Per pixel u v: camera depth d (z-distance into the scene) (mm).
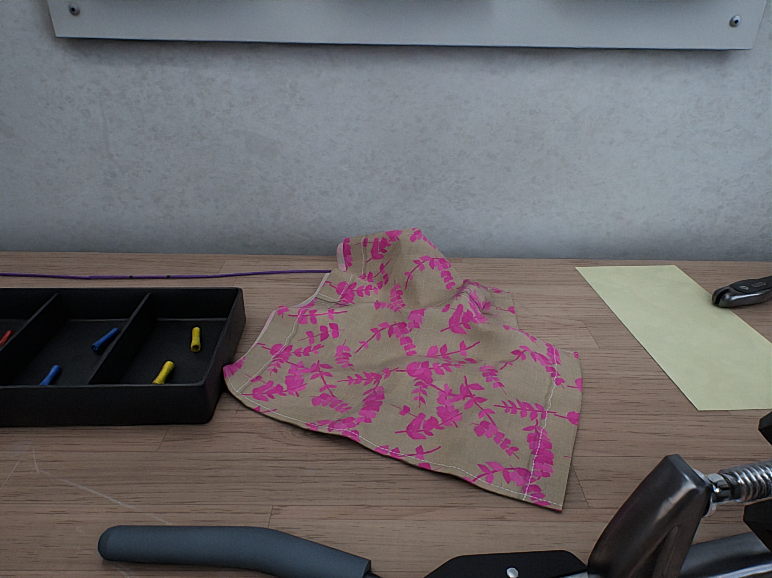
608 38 547
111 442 372
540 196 639
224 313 503
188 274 590
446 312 464
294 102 589
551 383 425
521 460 359
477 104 591
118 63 571
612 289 576
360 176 627
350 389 421
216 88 583
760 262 641
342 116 596
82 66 573
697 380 442
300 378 429
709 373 450
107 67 573
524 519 323
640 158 619
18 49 565
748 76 579
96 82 580
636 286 583
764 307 548
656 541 224
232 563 285
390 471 353
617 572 235
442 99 588
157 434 379
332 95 586
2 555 298
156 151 613
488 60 571
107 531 292
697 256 675
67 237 661
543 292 568
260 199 640
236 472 350
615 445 377
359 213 648
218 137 606
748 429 394
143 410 379
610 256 675
